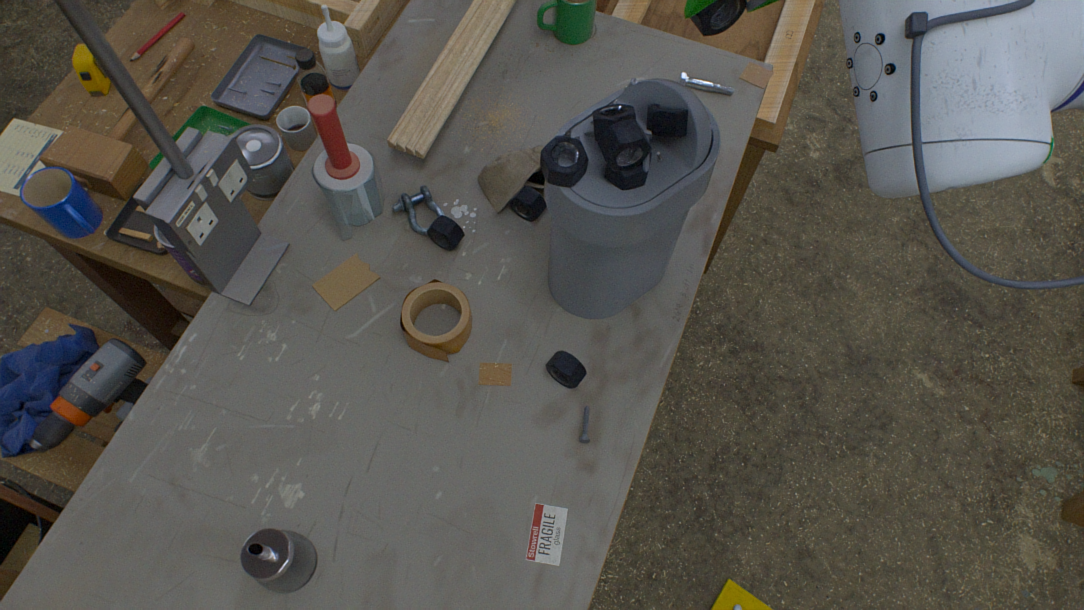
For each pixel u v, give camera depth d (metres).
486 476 0.991
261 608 0.910
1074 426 1.952
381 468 0.992
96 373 1.158
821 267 2.144
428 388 1.044
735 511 1.824
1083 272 2.166
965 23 0.384
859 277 2.133
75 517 0.951
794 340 2.037
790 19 1.671
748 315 2.066
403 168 1.211
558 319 1.099
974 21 0.384
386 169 1.209
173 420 1.011
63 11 0.667
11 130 1.304
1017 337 2.064
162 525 0.950
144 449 0.992
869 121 0.434
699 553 1.777
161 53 1.396
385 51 1.323
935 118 0.399
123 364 1.176
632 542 1.783
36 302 2.012
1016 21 0.385
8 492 0.974
